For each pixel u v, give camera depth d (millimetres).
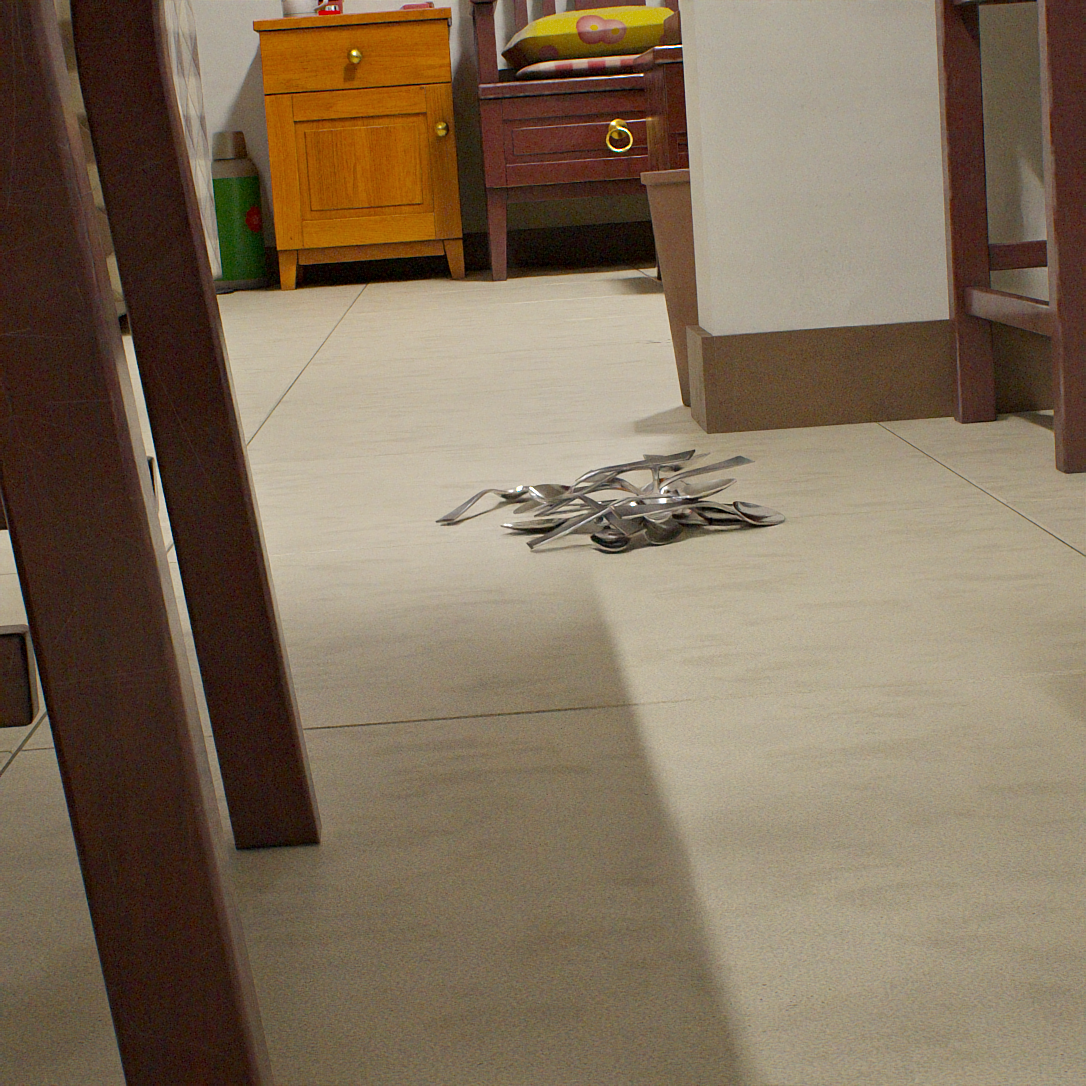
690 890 970
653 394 2907
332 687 1395
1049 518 1811
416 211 5991
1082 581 1556
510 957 904
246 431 2807
